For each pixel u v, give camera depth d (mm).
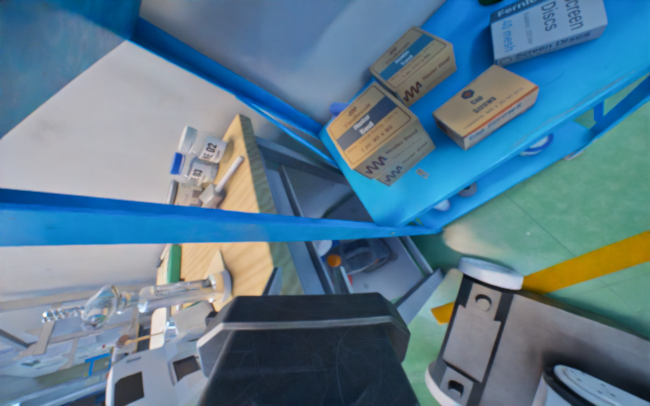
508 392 489
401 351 99
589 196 559
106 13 155
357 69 477
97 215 79
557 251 588
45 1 87
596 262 524
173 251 558
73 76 139
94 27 144
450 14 367
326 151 715
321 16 349
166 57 281
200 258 425
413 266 736
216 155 378
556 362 444
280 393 58
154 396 130
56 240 81
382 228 322
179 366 165
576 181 585
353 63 459
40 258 576
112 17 169
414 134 268
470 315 578
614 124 400
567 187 598
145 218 93
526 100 234
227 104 430
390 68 366
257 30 332
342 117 333
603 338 402
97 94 311
